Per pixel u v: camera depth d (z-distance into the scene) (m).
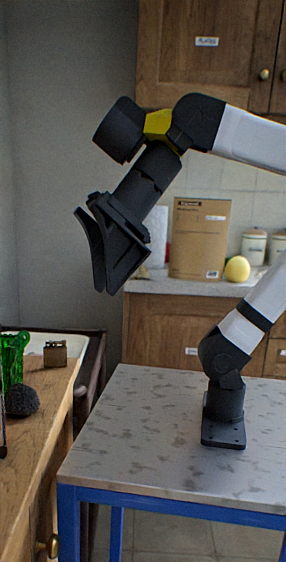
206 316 1.659
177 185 2.035
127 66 1.881
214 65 1.600
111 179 2.044
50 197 2.083
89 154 2.010
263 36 1.562
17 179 2.060
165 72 1.617
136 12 1.812
